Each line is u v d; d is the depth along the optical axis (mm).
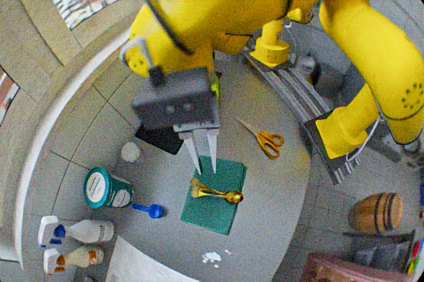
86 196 257
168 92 103
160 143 440
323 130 336
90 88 269
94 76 246
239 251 278
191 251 290
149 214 324
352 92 1044
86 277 212
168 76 121
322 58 1344
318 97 420
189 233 314
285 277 726
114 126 389
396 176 755
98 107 313
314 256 693
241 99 485
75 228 200
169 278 252
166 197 364
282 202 320
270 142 387
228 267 260
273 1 79
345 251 663
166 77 121
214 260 273
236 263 263
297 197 317
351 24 59
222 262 269
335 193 988
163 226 327
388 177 817
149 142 447
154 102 102
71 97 209
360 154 1084
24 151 166
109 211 354
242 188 349
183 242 303
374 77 58
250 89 502
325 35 1058
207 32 92
